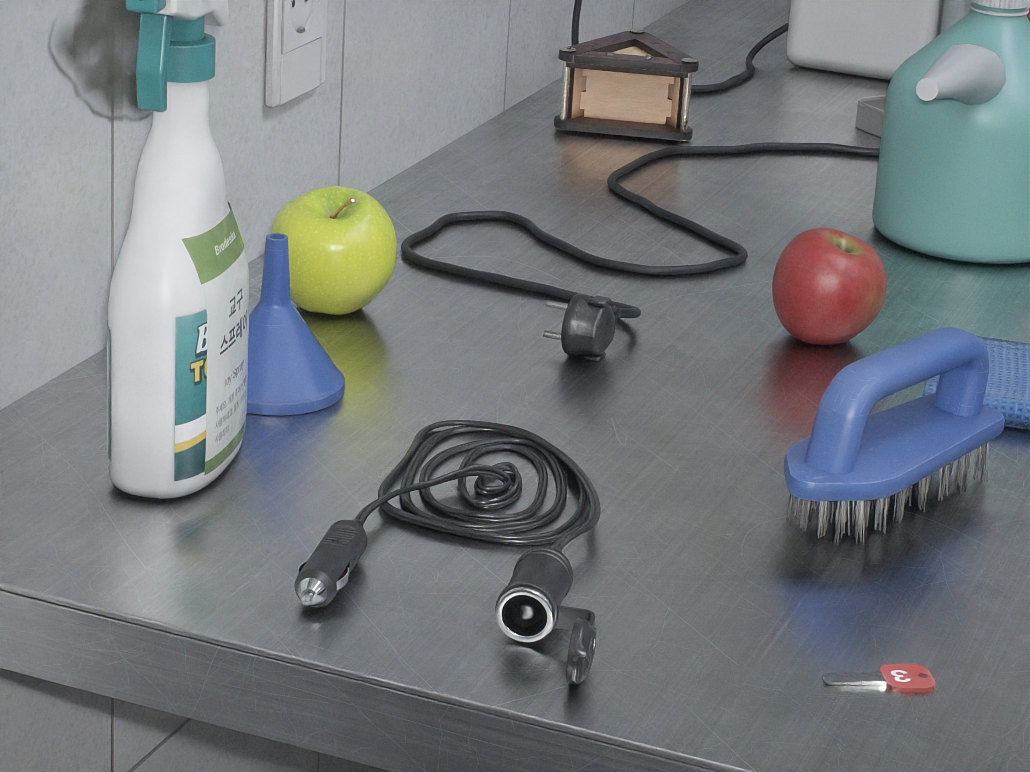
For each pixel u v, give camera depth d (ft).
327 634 3.757
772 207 5.881
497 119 6.443
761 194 5.972
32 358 4.564
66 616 3.821
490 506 4.204
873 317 5.012
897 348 4.254
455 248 5.465
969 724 3.618
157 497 4.152
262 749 5.877
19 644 3.873
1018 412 4.670
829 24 7.026
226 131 5.105
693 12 7.694
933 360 4.251
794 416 4.677
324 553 3.861
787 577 4.034
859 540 4.182
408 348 4.885
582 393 4.720
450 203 5.762
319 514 4.150
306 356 4.568
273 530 4.082
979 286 5.438
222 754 5.673
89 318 4.730
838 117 6.660
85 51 4.521
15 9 4.290
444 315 5.069
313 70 5.364
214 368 4.131
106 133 4.657
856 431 4.124
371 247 4.921
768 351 4.988
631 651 3.765
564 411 4.632
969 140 5.465
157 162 4.051
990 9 5.524
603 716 3.575
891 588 4.019
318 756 6.208
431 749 3.645
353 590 3.898
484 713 3.591
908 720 3.618
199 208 4.061
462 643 3.756
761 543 4.148
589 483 4.258
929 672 3.744
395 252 5.003
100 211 4.692
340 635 3.757
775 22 7.636
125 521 4.081
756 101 6.762
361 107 5.702
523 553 3.877
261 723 3.746
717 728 3.563
